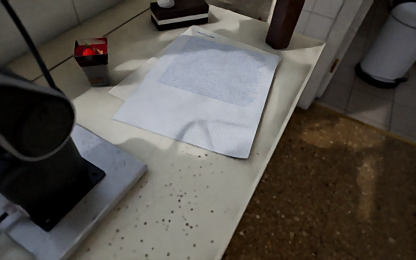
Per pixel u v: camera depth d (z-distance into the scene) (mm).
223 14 659
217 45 565
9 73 226
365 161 1355
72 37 550
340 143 1419
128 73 489
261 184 1226
